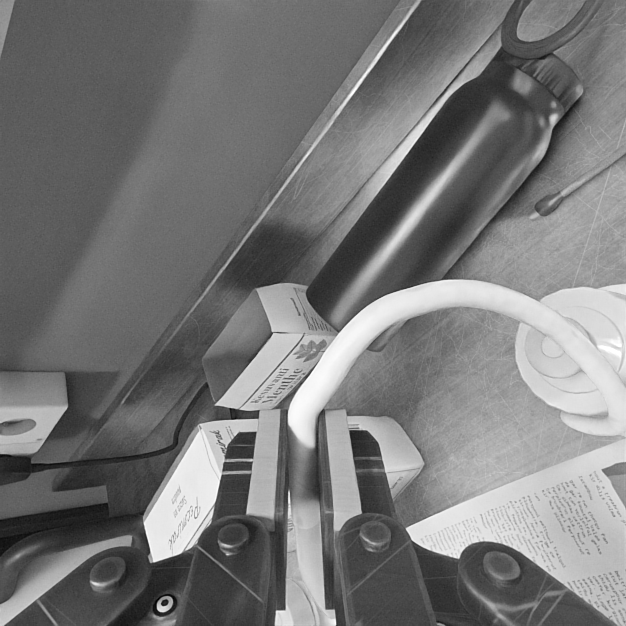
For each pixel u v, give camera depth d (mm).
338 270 385
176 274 558
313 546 134
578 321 218
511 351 386
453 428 414
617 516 328
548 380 225
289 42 394
